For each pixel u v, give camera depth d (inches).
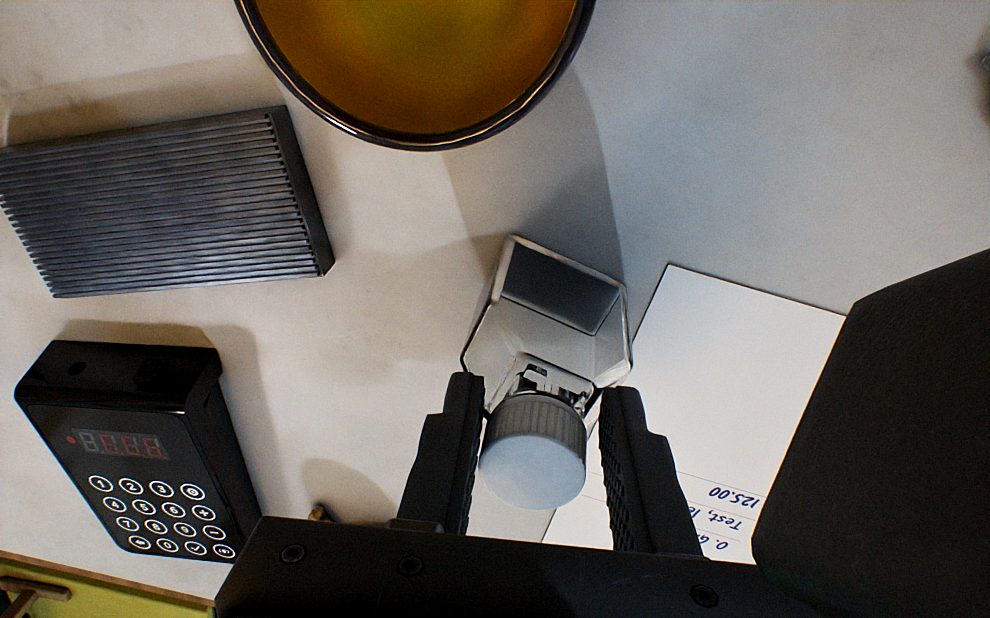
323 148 10.20
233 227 10.43
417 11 8.13
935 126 8.70
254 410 13.55
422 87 8.07
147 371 12.36
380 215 10.68
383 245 10.97
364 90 7.74
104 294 11.69
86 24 9.72
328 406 13.17
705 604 4.03
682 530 5.32
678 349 11.13
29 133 10.85
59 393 12.27
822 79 8.61
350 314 11.85
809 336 10.62
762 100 8.86
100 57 9.96
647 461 6.14
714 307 10.60
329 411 13.24
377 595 3.96
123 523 14.73
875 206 9.39
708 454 12.27
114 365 12.63
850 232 9.65
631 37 8.69
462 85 8.02
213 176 10.08
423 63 8.17
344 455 13.86
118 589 49.65
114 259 11.14
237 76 9.79
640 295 10.74
